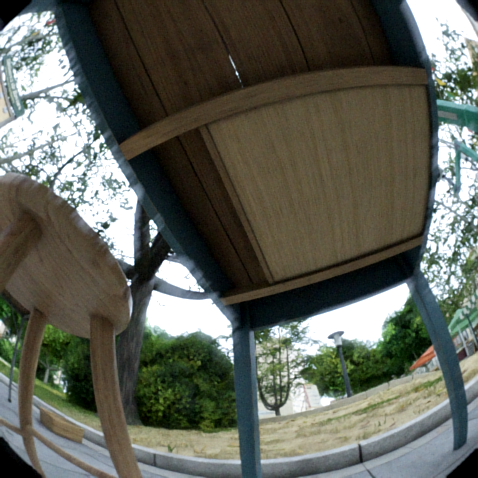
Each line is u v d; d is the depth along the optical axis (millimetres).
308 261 497
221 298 548
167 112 375
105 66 273
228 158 348
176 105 368
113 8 199
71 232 166
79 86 229
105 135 292
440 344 370
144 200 373
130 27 244
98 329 229
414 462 210
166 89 345
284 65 327
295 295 687
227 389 3864
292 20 263
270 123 315
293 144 336
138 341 3378
